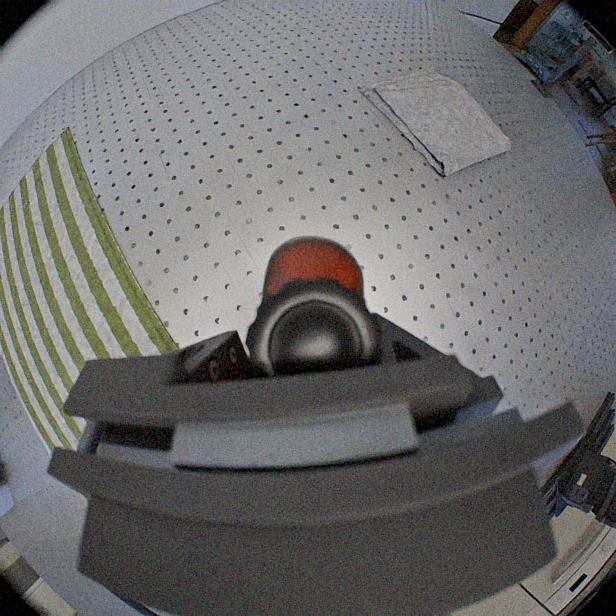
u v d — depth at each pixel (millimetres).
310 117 288
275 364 59
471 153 277
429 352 78
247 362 60
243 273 271
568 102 1341
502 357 288
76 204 257
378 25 316
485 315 289
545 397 291
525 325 298
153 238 266
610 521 110
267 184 279
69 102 265
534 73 1272
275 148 282
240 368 98
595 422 290
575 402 297
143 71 278
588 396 302
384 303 280
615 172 1346
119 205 265
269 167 288
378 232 284
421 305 283
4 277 239
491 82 327
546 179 317
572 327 303
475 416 65
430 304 284
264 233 275
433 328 282
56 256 251
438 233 290
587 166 343
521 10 836
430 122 283
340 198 283
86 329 251
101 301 254
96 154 266
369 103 296
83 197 258
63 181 256
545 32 902
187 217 270
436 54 320
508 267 296
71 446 238
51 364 243
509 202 303
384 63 305
